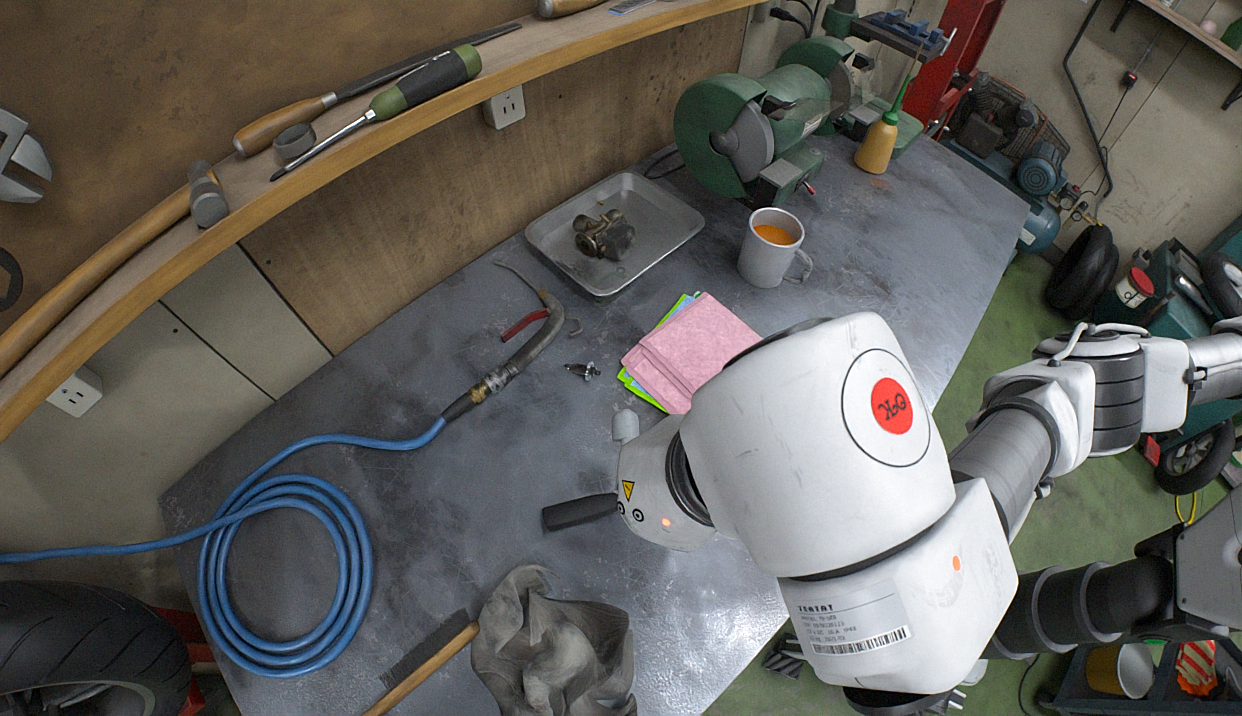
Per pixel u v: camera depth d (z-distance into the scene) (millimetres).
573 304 663
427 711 395
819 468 125
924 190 822
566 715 379
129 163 272
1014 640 543
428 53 398
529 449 552
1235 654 551
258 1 273
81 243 270
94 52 201
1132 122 1226
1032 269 1869
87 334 234
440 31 411
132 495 462
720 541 494
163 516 483
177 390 451
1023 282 1820
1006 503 163
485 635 407
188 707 503
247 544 475
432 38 410
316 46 336
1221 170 990
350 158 327
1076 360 272
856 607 121
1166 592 326
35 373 211
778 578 155
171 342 414
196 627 590
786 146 686
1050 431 217
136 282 262
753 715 1027
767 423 135
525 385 596
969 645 111
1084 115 1373
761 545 143
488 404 582
